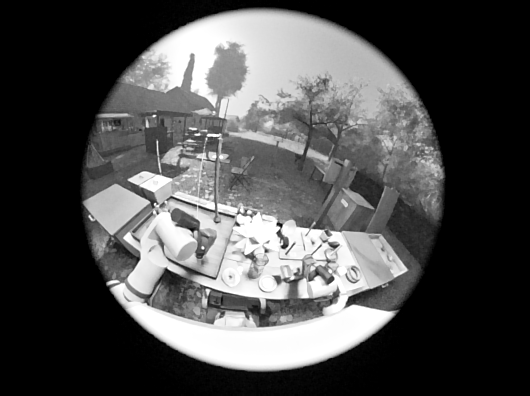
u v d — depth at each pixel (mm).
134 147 4073
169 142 4880
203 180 2651
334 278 247
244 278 482
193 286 767
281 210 2356
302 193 3312
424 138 5617
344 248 766
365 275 629
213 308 564
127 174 1855
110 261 462
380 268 672
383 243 1141
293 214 2325
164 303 493
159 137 3356
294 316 680
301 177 4663
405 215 1929
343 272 512
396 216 2277
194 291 713
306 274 347
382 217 1177
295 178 4288
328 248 713
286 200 2761
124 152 3149
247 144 9343
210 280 420
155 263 142
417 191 13632
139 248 376
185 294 661
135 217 642
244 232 592
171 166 2915
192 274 412
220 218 785
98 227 605
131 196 762
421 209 1377
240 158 5045
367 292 821
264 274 526
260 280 473
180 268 411
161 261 165
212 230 377
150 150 3549
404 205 2037
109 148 2356
